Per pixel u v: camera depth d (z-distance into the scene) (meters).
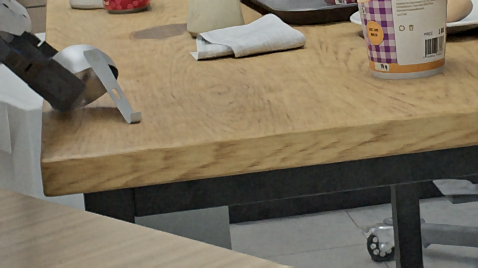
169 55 1.504
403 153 1.132
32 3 3.889
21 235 0.944
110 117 1.210
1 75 2.551
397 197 2.306
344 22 1.639
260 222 4.133
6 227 0.966
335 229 4.008
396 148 1.129
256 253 3.845
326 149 1.119
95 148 1.099
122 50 1.562
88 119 1.209
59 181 1.082
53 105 1.196
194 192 1.159
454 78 1.263
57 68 1.191
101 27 1.751
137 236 0.921
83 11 1.915
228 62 1.434
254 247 3.900
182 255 0.874
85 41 1.648
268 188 1.171
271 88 1.282
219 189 1.163
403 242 2.317
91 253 0.892
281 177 1.172
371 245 3.837
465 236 3.583
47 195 1.082
